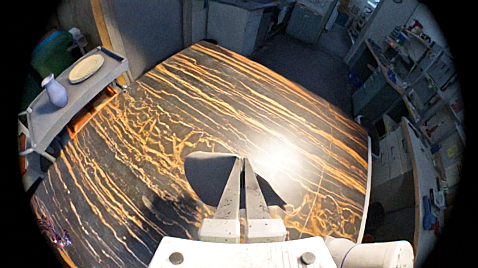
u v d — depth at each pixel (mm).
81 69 557
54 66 785
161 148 522
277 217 467
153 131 550
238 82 781
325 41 3960
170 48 1589
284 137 647
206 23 1786
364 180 602
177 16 1358
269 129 655
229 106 683
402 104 1378
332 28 5729
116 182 416
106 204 367
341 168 616
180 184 470
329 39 4259
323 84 2414
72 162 391
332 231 457
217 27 1756
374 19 2115
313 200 517
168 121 586
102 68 606
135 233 350
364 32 2479
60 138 634
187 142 555
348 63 3139
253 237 62
